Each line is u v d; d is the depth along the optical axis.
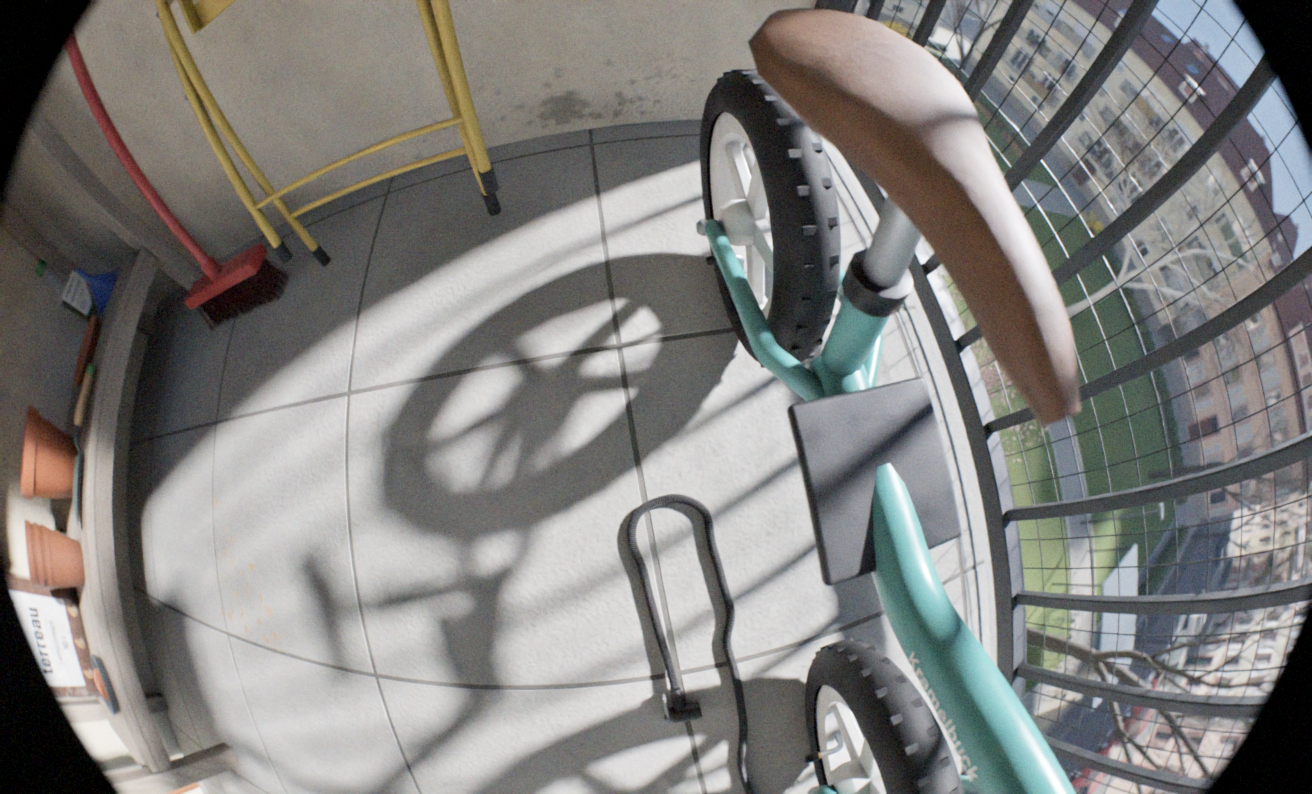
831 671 0.249
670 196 0.567
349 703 0.301
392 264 0.519
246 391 0.439
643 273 0.519
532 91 0.518
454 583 0.382
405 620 0.359
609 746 0.323
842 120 0.112
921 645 0.139
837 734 0.279
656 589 0.393
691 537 0.414
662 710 0.343
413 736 0.300
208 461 0.390
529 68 0.474
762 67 0.124
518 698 0.339
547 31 0.418
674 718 0.324
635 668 0.361
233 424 0.418
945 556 0.404
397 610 0.362
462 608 0.372
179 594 0.285
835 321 0.215
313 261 0.523
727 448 0.447
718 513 0.423
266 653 0.300
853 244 0.554
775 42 0.121
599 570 0.398
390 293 0.502
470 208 0.555
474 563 0.392
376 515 0.400
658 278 0.517
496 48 0.422
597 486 0.428
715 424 0.456
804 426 0.216
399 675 0.331
